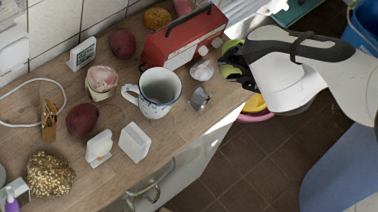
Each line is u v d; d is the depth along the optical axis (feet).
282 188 7.179
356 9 8.286
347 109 2.900
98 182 4.105
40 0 3.978
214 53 4.969
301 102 3.457
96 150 3.975
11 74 4.440
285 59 3.400
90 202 4.002
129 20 5.056
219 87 4.761
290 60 3.229
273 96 3.478
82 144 4.271
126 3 4.895
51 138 4.176
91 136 4.323
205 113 4.589
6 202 3.407
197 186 7.048
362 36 7.976
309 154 7.543
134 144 4.079
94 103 4.501
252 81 4.261
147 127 4.439
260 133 7.639
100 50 4.818
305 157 7.502
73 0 4.283
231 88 4.772
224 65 4.697
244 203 6.987
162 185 5.614
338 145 6.352
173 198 6.906
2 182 3.955
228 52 4.249
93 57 4.732
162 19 4.974
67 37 4.631
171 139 4.404
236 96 4.730
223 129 5.617
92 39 4.559
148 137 4.073
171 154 4.348
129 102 4.552
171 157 4.429
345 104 2.896
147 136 4.077
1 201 3.638
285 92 3.435
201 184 7.072
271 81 3.442
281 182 7.230
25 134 4.251
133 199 5.163
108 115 4.454
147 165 4.242
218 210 6.886
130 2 4.932
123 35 4.661
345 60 2.914
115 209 4.962
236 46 4.171
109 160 4.224
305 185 7.012
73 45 4.800
